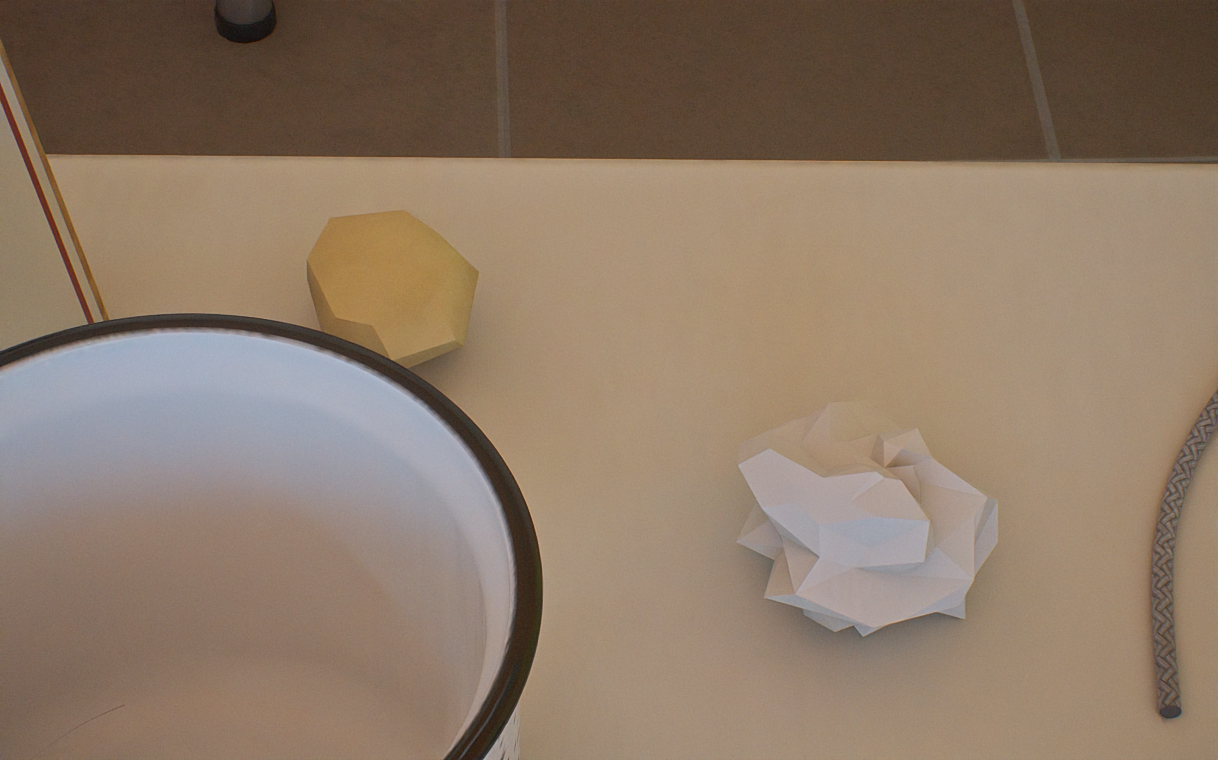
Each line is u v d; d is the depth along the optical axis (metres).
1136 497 0.432
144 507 0.364
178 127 1.590
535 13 1.670
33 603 0.367
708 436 0.439
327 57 1.637
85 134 1.584
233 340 0.346
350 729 0.389
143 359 0.347
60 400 0.345
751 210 0.476
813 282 0.464
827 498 0.396
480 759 0.301
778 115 1.610
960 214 0.476
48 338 0.343
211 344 0.347
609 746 0.396
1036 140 1.600
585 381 0.446
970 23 1.674
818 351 0.452
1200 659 0.410
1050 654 0.410
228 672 0.391
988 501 0.406
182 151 1.576
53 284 0.421
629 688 0.403
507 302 0.459
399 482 0.346
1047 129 1.607
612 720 0.399
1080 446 0.439
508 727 0.322
